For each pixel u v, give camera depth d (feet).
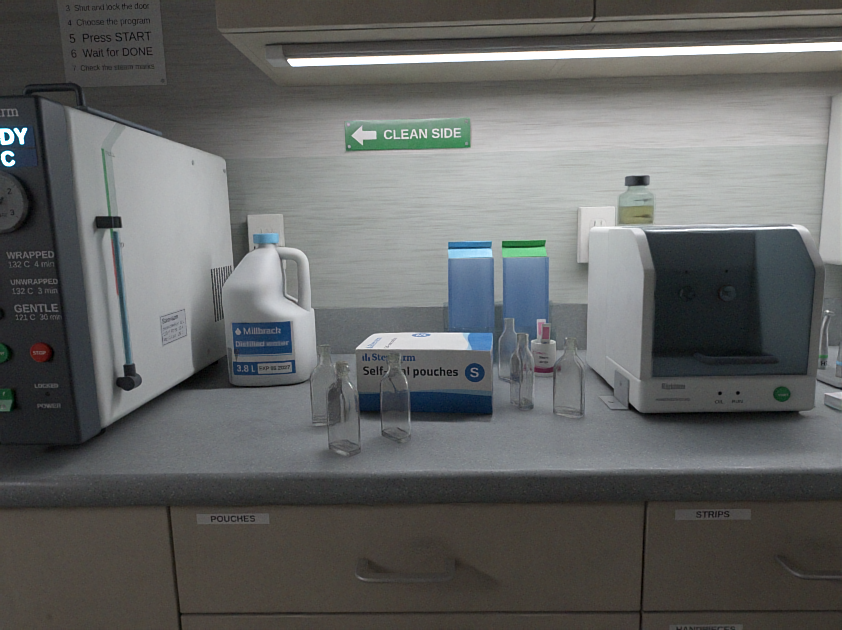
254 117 3.760
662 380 2.456
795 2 2.566
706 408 2.466
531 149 3.752
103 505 2.033
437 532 2.086
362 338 3.910
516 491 1.971
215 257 3.437
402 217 3.840
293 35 2.740
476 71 3.446
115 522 2.110
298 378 3.164
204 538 2.111
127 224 2.468
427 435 2.347
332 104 3.736
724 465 1.995
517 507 2.064
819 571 1.974
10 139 1.949
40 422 2.110
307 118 3.753
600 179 3.772
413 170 3.790
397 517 2.081
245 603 2.150
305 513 2.087
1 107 1.935
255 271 3.091
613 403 2.684
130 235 2.490
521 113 3.718
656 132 3.717
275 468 2.054
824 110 3.672
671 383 2.451
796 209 3.773
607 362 2.927
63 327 2.053
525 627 2.139
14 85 3.763
